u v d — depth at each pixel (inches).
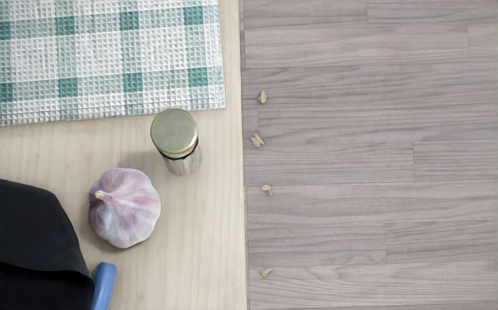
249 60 71.90
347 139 70.76
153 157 34.29
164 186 34.10
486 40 72.07
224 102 34.38
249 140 70.79
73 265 32.49
